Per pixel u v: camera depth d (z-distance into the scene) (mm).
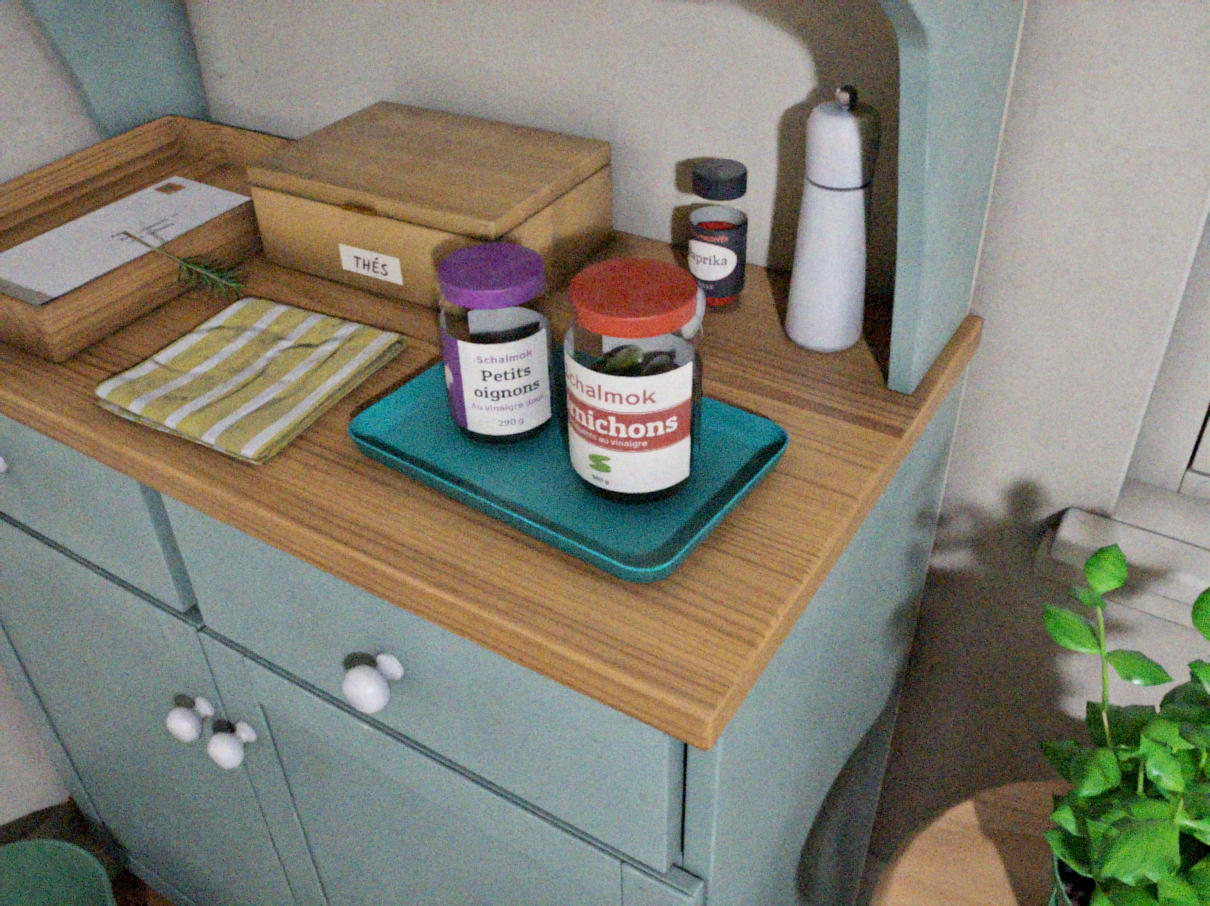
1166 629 887
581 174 846
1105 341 789
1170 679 520
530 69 897
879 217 800
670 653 548
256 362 768
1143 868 438
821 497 643
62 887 1206
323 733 776
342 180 827
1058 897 567
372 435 699
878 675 908
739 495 620
